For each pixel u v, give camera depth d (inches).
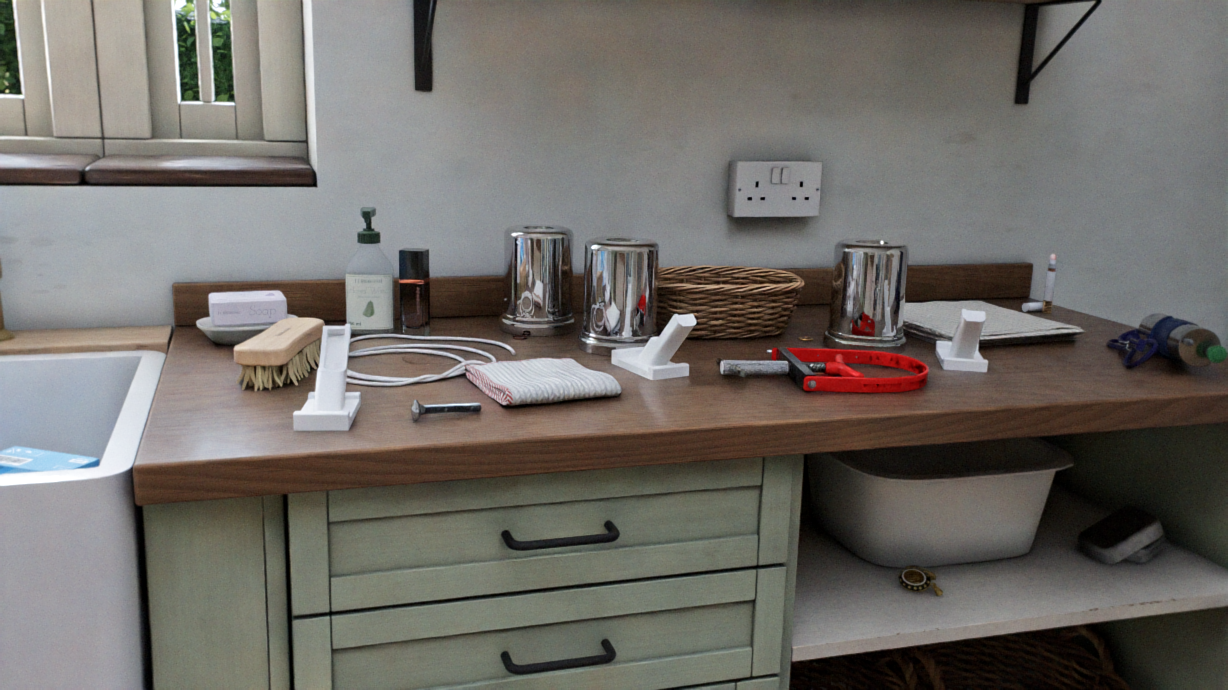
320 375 46.75
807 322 68.48
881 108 73.27
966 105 75.05
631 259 57.55
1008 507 61.90
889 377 55.62
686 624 50.00
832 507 64.77
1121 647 71.09
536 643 48.01
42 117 69.68
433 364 55.81
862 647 53.80
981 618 56.09
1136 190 80.54
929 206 75.91
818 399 51.27
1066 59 76.51
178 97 71.83
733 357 58.94
